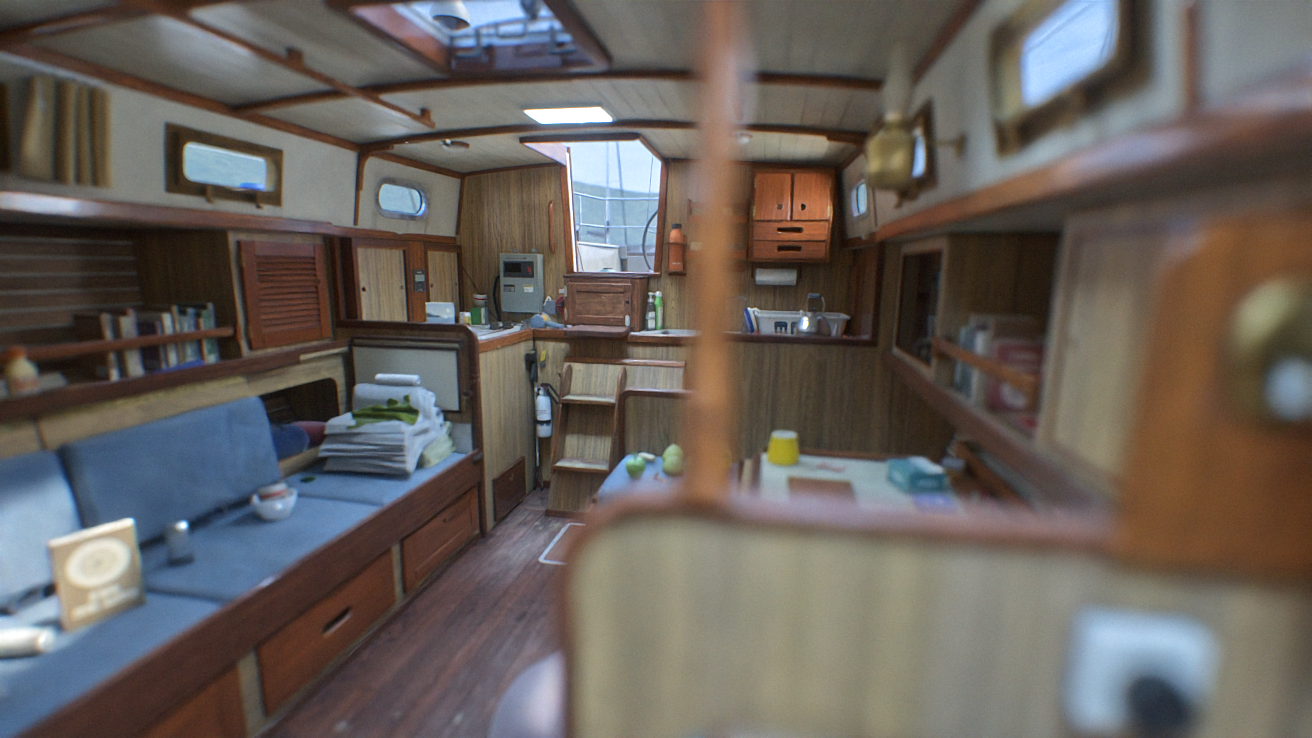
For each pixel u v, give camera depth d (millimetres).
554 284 3665
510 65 1825
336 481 2355
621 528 559
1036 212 1111
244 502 2144
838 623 538
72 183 1623
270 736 1644
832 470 1787
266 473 2135
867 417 2433
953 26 1252
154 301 2349
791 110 2192
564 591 570
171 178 1962
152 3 1290
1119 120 744
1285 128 481
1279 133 488
